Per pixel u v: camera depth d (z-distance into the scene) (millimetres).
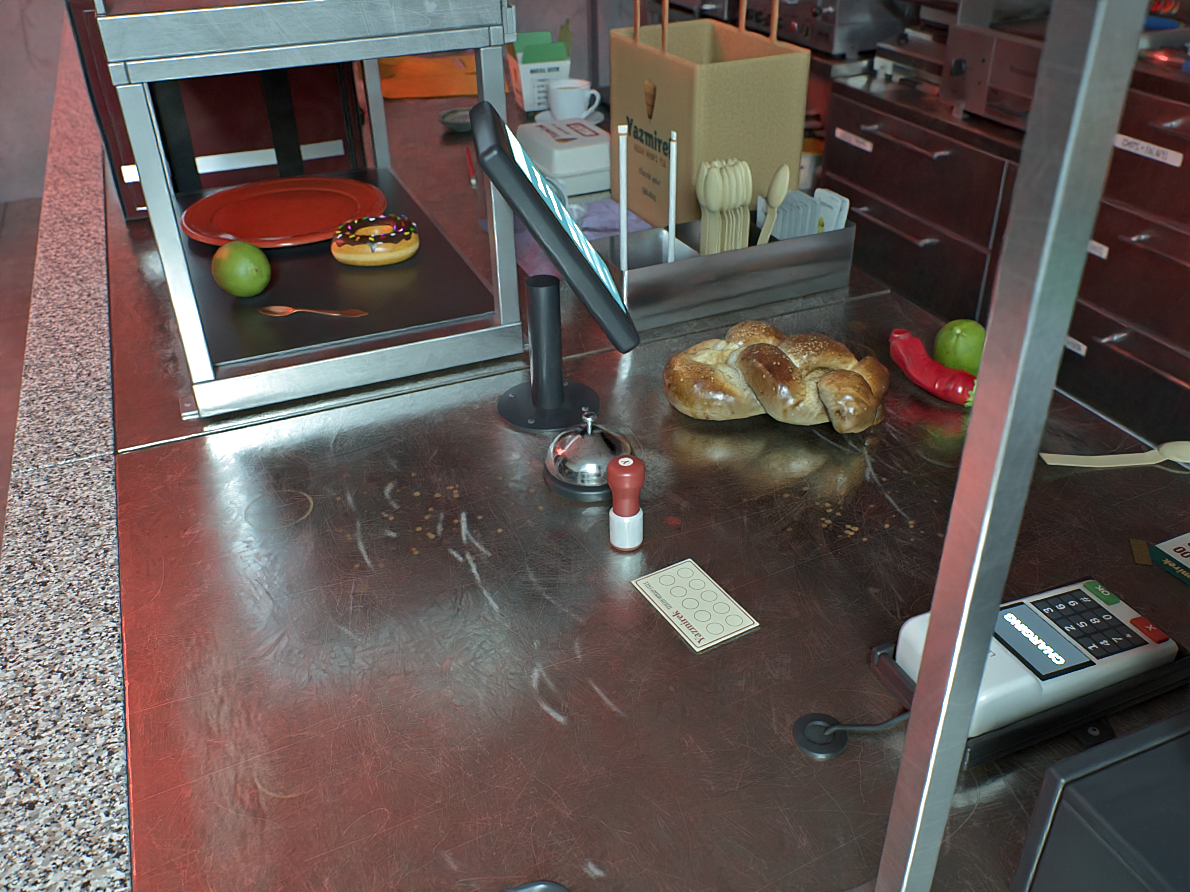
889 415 1005
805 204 1221
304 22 880
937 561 814
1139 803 491
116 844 607
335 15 887
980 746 630
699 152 1294
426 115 1998
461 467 943
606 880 581
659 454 954
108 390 1081
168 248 930
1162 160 2197
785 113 1319
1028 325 358
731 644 739
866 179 3158
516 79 1951
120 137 1459
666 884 578
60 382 1098
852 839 600
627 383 1071
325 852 600
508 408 1023
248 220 1349
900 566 810
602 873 584
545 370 994
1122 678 677
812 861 588
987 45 2656
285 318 1114
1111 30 308
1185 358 2254
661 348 1137
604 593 790
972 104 2752
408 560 829
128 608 786
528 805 625
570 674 717
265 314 1112
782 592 786
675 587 791
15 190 4414
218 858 598
